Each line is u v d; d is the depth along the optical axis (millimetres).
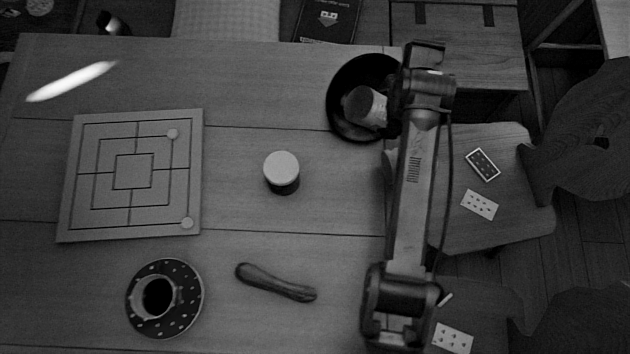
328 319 807
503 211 1191
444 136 1271
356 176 908
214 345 791
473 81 1337
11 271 837
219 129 945
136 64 1004
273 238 861
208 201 887
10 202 885
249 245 856
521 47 1382
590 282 1570
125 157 908
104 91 978
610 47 1264
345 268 841
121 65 1003
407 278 496
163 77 992
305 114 959
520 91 1334
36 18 1413
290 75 995
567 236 1629
